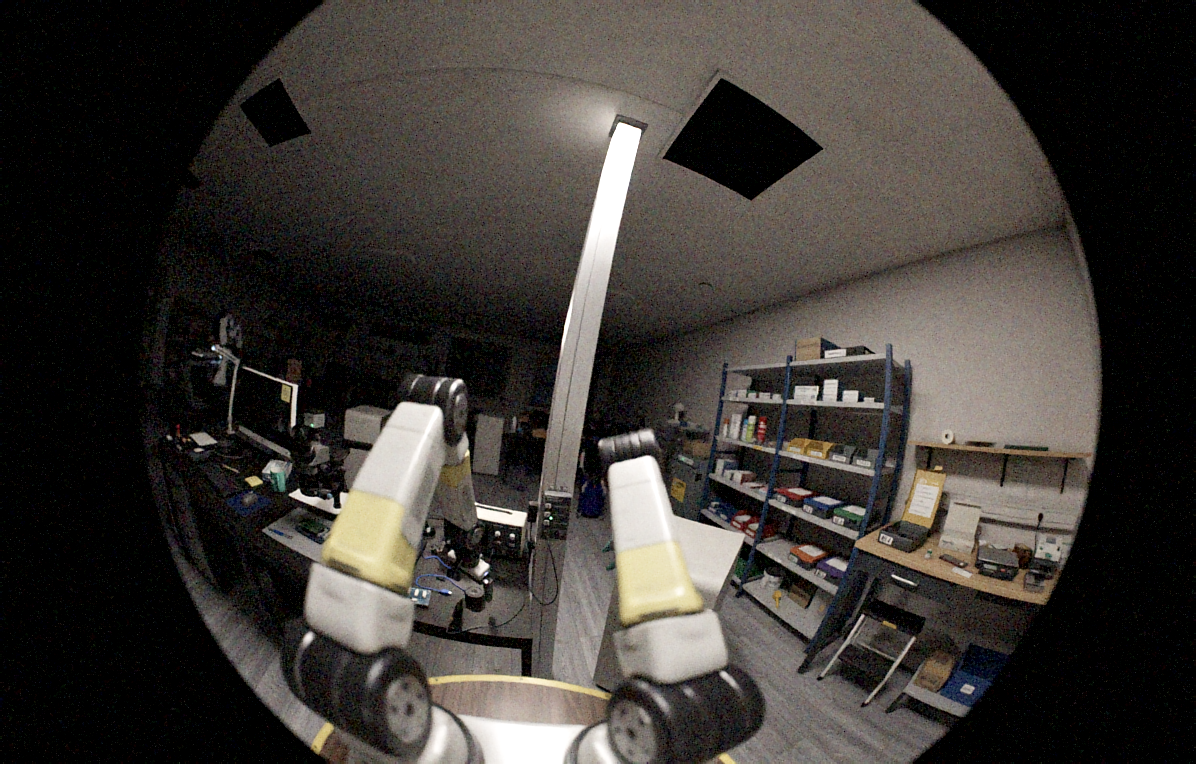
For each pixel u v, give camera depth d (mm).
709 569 800
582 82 727
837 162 816
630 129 946
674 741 89
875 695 382
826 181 963
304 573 328
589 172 1339
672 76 664
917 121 348
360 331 6003
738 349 3105
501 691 242
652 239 1985
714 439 2519
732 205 1408
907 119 377
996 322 585
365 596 123
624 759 96
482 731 134
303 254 2128
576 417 862
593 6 363
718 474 2429
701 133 917
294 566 319
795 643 1064
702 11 340
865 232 1178
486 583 554
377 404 5609
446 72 565
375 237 2025
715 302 2979
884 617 665
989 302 621
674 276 2554
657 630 192
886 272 1398
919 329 1155
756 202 1319
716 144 960
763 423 2127
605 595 1660
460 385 385
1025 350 383
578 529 2702
